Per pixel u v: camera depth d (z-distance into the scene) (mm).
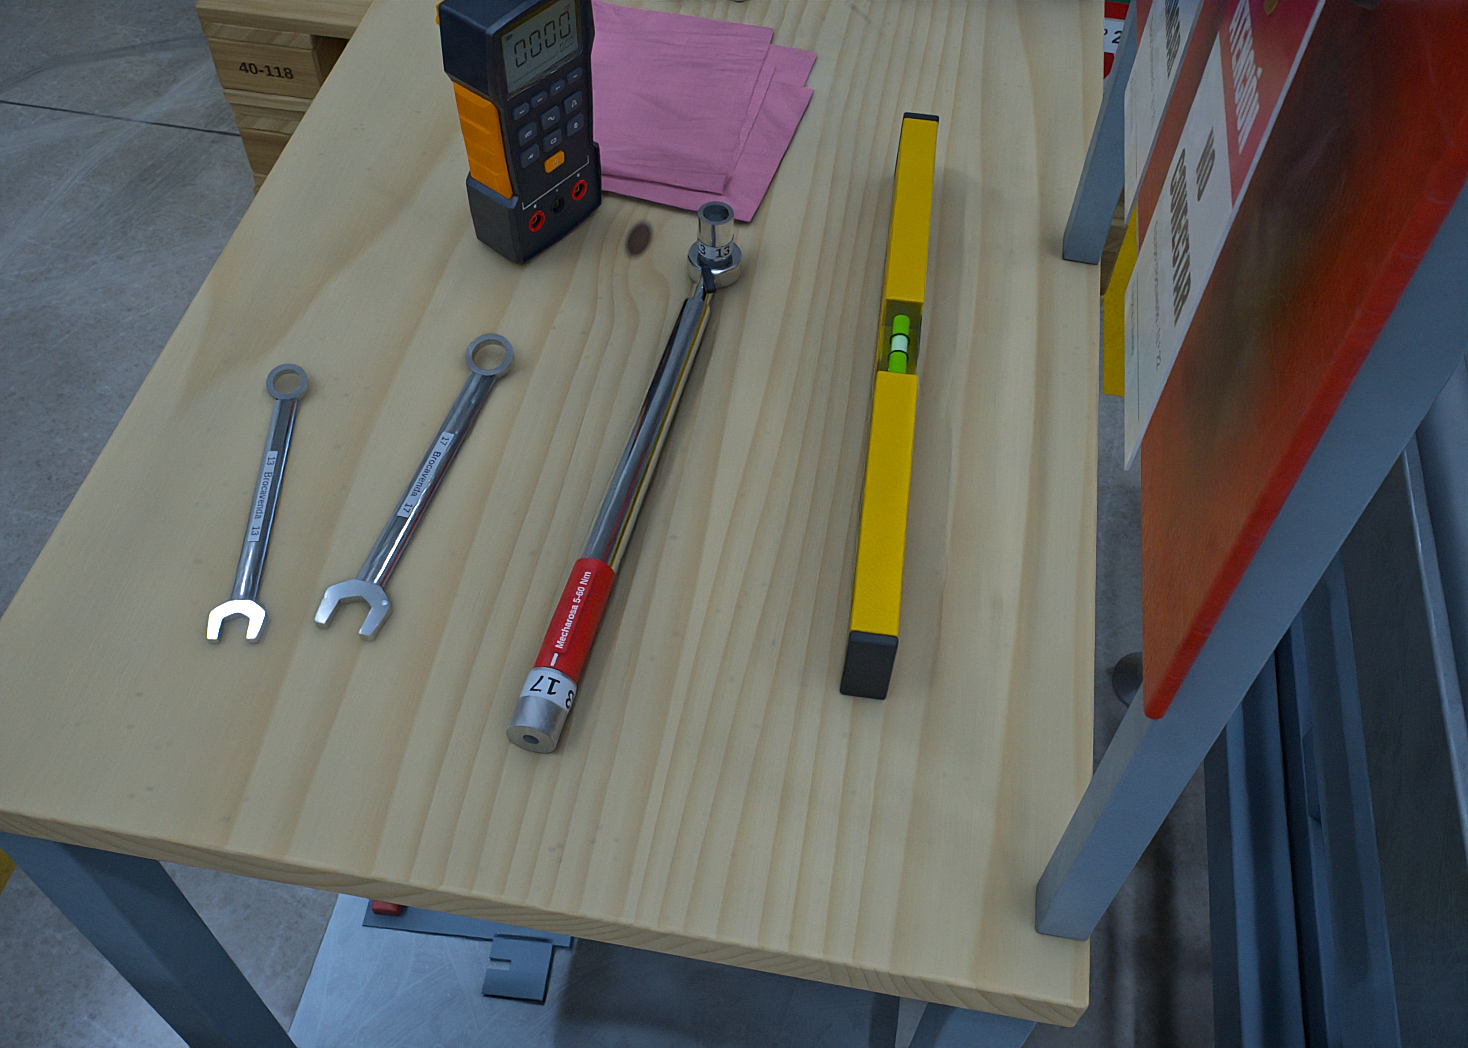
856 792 631
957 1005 599
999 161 917
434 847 607
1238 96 332
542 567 701
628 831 615
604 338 802
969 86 967
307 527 711
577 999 1103
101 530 705
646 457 723
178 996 845
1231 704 429
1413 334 302
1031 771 641
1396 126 287
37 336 1935
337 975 1108
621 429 760
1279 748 1222
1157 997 1424
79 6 2424
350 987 1102
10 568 1694
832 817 623
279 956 1415
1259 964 1101
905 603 696
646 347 799
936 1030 680
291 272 826
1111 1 1525
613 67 956
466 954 1122
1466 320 297
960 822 624
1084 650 683
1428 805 729
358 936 1128
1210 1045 1396
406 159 895
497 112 746
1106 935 1462
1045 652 682
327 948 1121
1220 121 346
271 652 665
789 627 685
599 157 837
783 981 1118
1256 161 309
